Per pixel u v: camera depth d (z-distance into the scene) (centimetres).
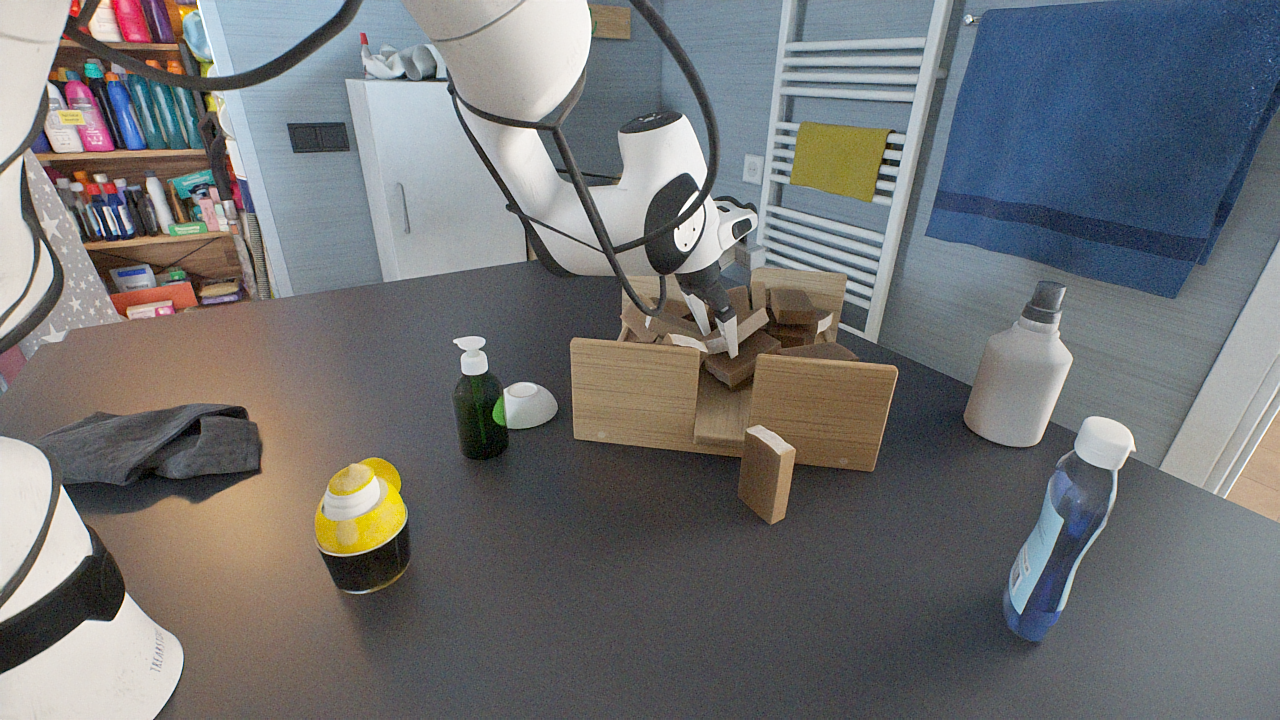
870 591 55.3
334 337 104.5
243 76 29.9
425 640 49.5
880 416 68.5
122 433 68.7
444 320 112.8
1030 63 108.7
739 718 44.1
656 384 71.3
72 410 80.7
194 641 48.9
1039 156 110.8
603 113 214.3
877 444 70.2
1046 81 106.8
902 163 137.3
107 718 40.2
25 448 36.6
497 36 35.4
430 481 68.6
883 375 66.1
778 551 59.7
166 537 59.5
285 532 60.5
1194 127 91.9
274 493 66.0
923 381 94.5
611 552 59.1
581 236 56.5
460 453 73.7
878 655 49.2
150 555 57.3
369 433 77.3
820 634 50.9
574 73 40.3
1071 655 49.6
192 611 51.5
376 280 192.3
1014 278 128.6
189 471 65.5
